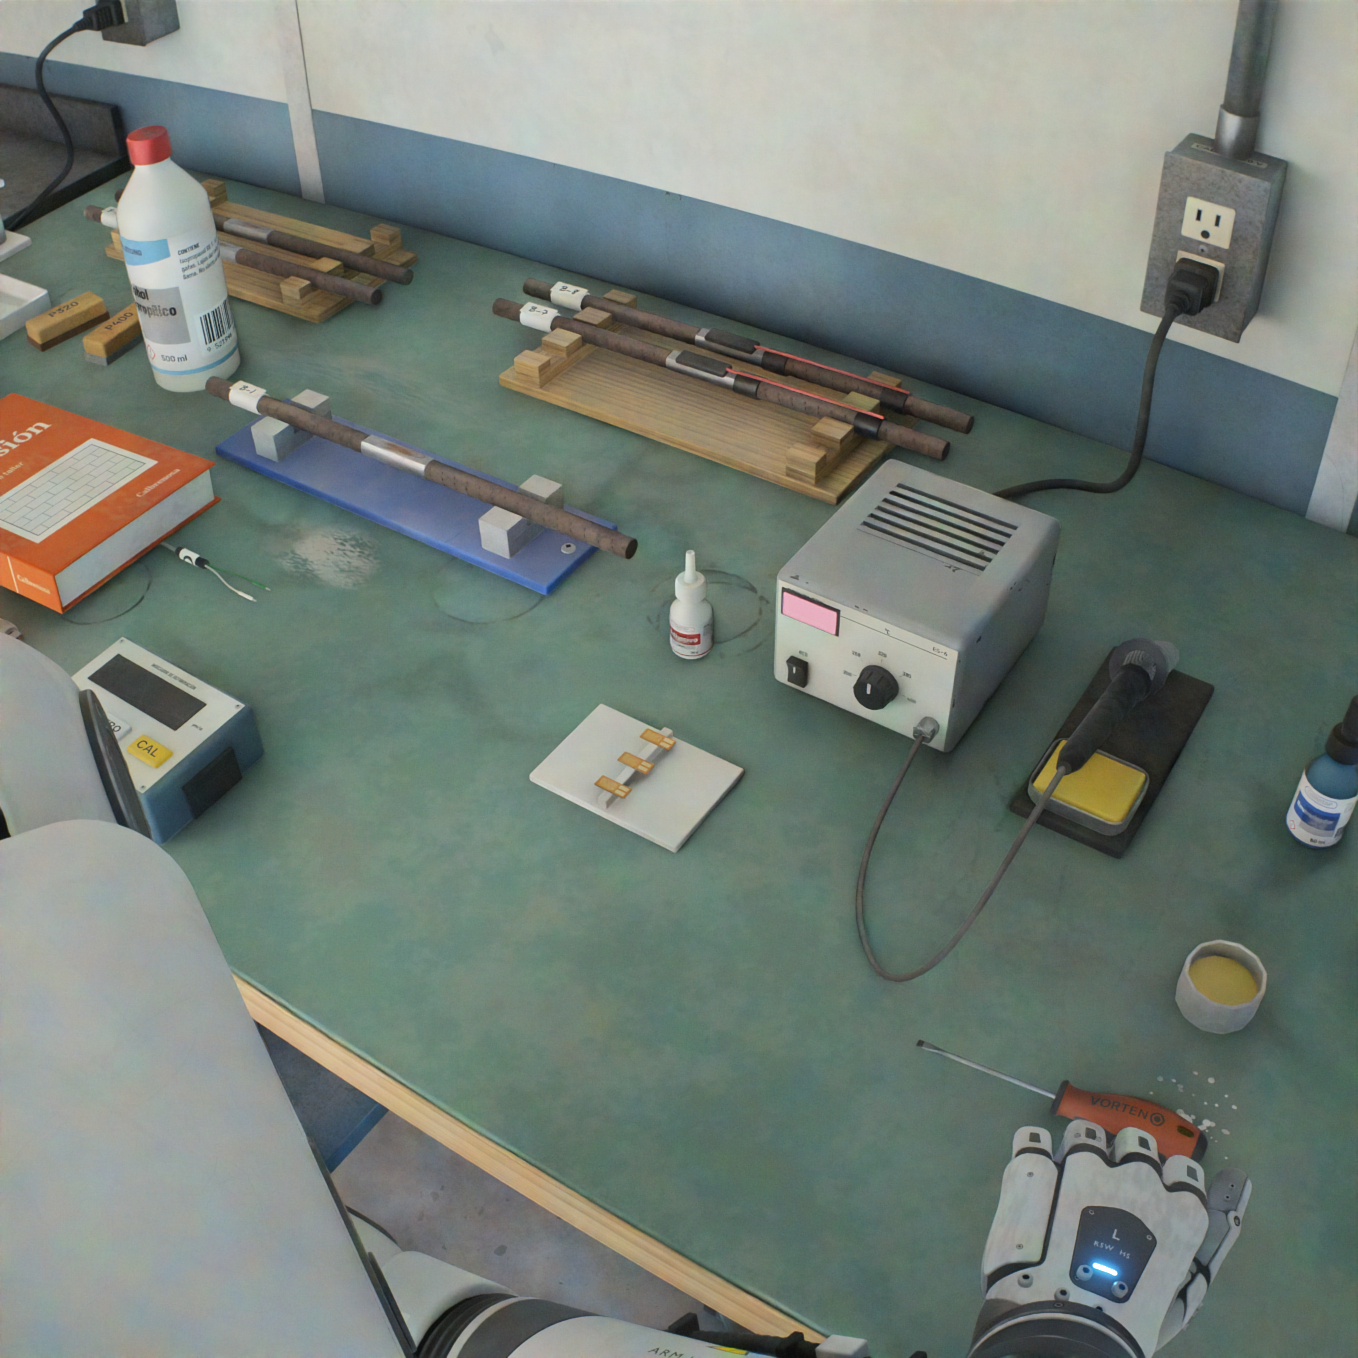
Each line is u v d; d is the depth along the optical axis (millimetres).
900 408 1083
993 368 1125
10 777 274
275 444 1077
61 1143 162
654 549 1015
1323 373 967
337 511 1055
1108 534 1022
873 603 832
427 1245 1596
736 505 1049
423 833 837
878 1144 691
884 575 850
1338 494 1012
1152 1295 481
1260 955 762
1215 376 1018
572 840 832
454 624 964
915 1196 671
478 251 1339
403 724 899
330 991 759
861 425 1062
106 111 1520
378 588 992
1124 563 999
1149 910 787
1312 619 955
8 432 1085
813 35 1033
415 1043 736
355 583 996
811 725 893
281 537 1035
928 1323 624
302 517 1051
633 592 983
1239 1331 612
